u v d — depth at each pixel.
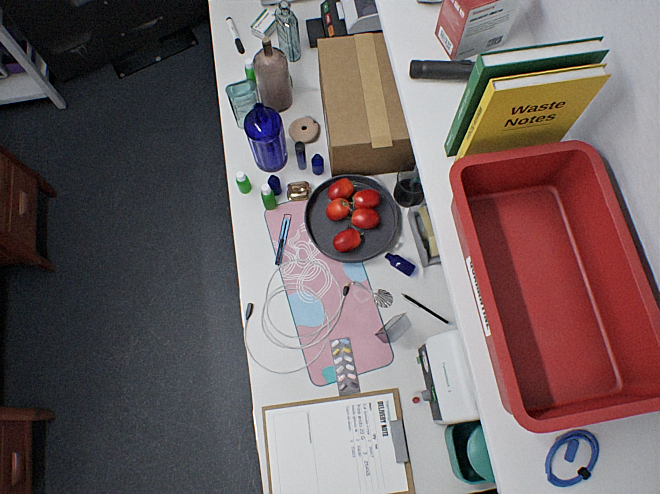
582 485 0.657
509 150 0.707
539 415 0.631
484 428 0.689
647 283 0.643
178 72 2.588
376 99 1.259
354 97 1.263
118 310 2.184
